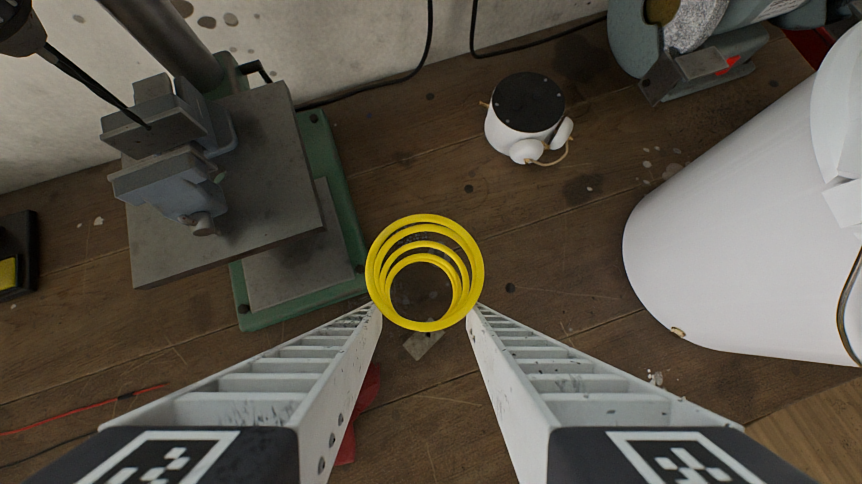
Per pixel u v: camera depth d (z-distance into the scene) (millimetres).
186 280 480
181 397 73
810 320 257
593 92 547
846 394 506
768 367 424
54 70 391
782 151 246
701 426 62
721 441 58
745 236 275
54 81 402
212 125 316
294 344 110
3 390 446
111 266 489
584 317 448
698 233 324
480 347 137
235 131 319
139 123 232
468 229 488
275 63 477
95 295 478
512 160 517
